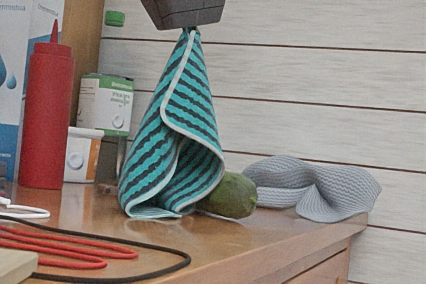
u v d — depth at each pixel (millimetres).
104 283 319
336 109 1011
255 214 760
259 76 1059
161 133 637
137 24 1144
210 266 406
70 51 810
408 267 964
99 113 1043
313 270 768
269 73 1053
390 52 985
